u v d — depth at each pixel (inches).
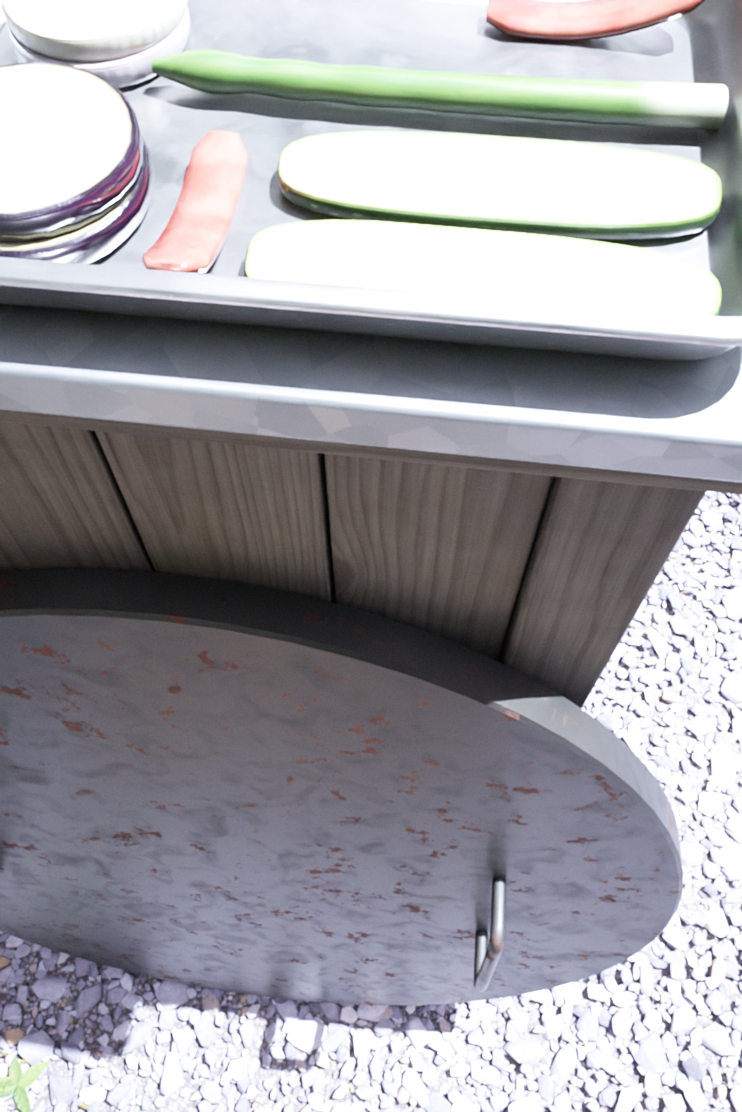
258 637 18.30
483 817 23.14
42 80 12.41
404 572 17.82
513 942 29.73
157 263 10.81
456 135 12.79
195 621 18.22
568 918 27.65
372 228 11.92
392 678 18.87
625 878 25.01
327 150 12.64
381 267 11.58
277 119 13.48
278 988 36.90
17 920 34.04
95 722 21.69
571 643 18.96
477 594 18.25
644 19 13.90
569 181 12.36
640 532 15.00
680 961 39.40
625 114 12.94
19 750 23.25
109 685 20.34
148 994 38.96
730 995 39.26
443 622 19.55
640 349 10.95
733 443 10.90
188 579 18.80
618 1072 37.47
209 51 13.23
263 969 35.10
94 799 24.94
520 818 22.97
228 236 12.33
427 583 18.10
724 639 46.47
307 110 13.58
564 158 12.57
